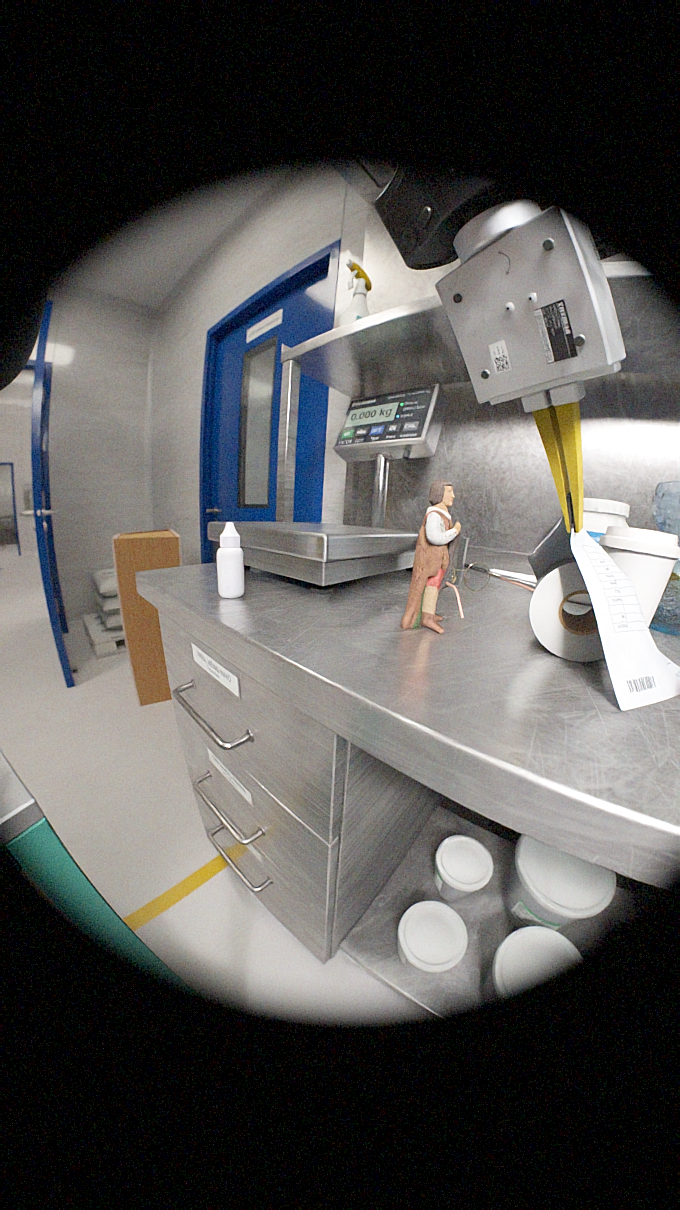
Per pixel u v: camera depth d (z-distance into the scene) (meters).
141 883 0.599
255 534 0.414
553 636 0.242
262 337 1.260
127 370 1.923
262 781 0.350
